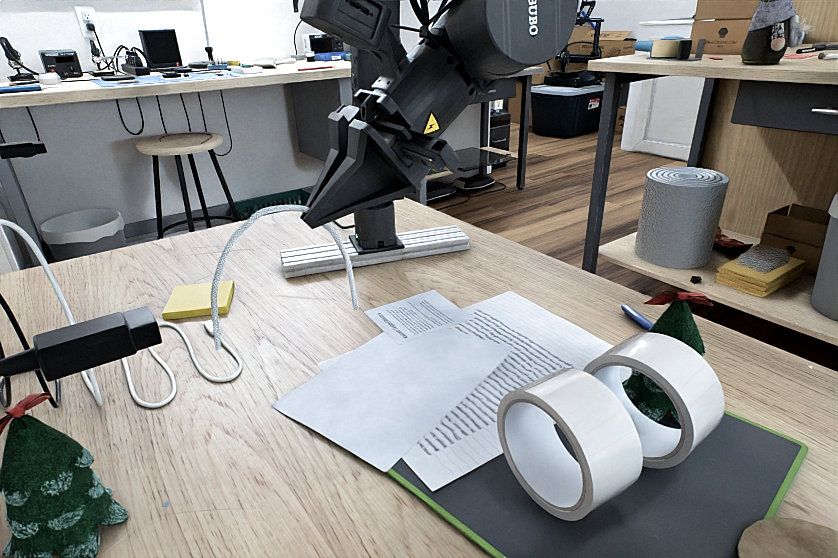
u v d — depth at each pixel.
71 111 2.382
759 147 2.175
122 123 2.504
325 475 0.444
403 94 0.376
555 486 0.410
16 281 0.795
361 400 0.518
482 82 0.397
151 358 0.605
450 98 0.384
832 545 0.369
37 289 0.769
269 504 0.420
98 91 1.860
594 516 0.397
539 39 0.332
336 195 0.393
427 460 0.449
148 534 0.401
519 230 2.923
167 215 2.753
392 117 0.386
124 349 0.269
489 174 3.919
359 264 0.800
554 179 3.750
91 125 2.440
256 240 0.911
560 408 0.362
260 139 2.891
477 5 0.326
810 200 2.088
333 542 0.389
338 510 0.413
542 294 0.709
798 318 1.662
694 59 1.662
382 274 0.778
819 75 1.338
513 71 0.362
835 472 0.435
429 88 0.377
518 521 0.395
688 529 0.386
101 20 2.335
